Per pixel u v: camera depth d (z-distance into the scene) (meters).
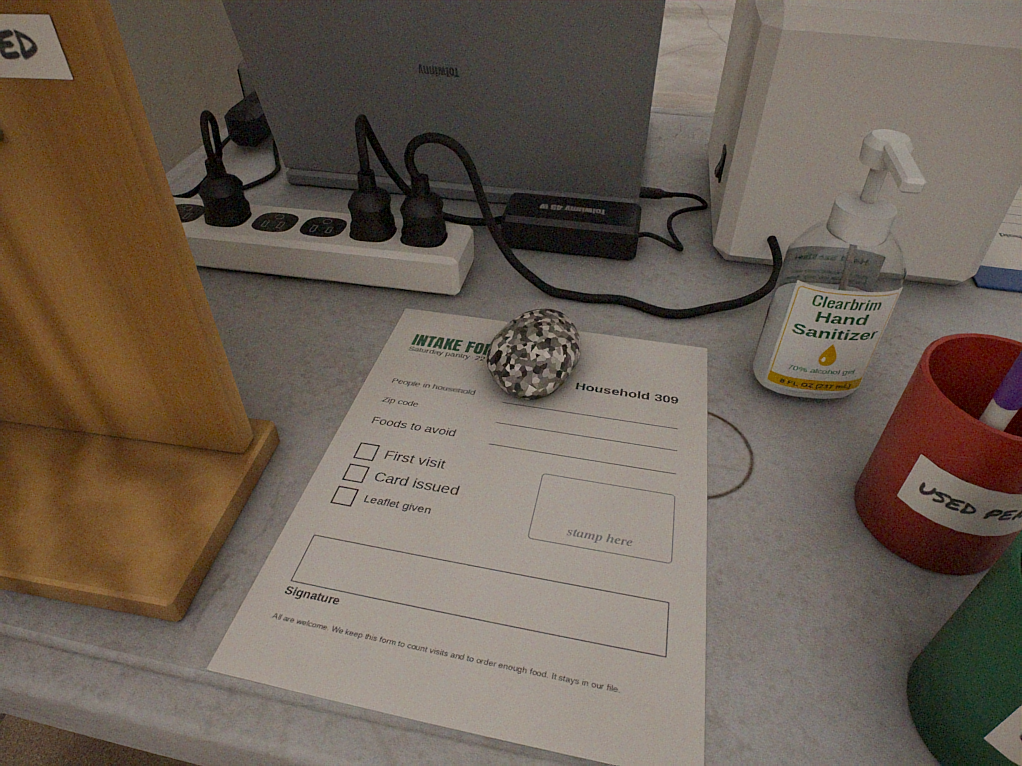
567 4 0.469
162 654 0.308
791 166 0.487
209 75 1.187
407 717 0.288
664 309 0.496
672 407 0.429
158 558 0.325
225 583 0.336
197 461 0.372
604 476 0.387
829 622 0.320
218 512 0.346
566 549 0.351
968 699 0.251
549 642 0.313
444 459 0.396
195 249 0.532
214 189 0.511
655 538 0.356
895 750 0.277
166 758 0.957
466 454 0.399
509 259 0.507
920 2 0.444
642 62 0.494
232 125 0.687
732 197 0.517
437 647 0.311
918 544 0.333
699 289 0.527
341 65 0.543
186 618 0.322
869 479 0.356
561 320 0.445
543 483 0.383
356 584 0.335
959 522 0.313
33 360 0.351
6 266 0.311
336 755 0.277
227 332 0.486
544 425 0.417
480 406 0.429
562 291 0.512
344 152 0.618
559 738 0.282
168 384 0.346
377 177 0.635
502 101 0.543
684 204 0.629
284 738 0.281
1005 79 0.423
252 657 0.307
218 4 1.159
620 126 0.542
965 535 0.317
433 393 0.438
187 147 1.194
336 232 0.521
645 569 0.342
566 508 0.370
